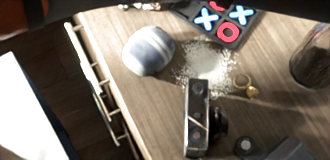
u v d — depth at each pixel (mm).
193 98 768
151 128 824
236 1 361
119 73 855
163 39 817
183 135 821
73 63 1784
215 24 888
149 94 844
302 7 348
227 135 822
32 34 1820
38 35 1819
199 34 883
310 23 894
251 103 841
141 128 823
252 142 792
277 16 898
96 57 1144
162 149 812
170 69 860
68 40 1814
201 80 778
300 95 847
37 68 1775
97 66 1268
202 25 887
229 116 833
